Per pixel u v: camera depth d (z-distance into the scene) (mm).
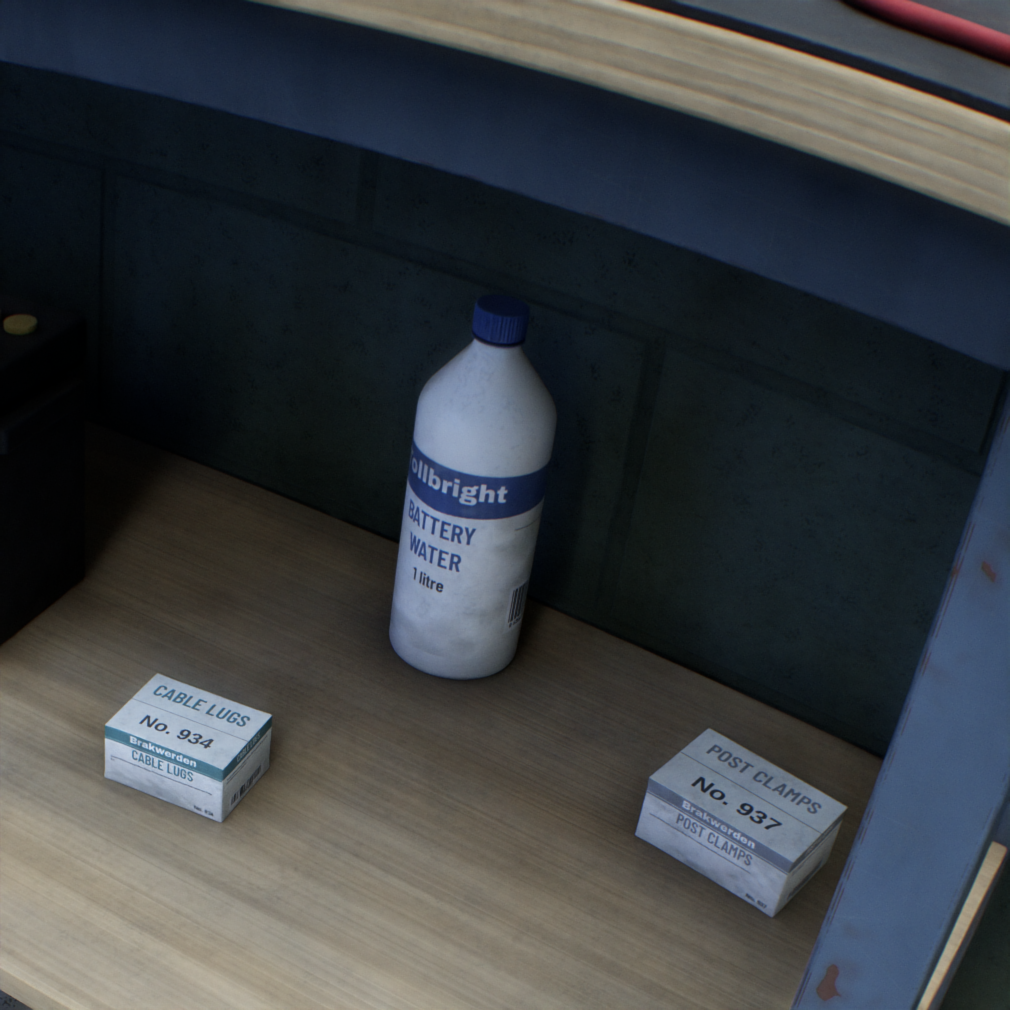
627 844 998
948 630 467
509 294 1071
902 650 1059
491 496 994
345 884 955
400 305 1123
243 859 963
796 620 1094
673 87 386
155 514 1215
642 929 949
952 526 987
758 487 1052
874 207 409
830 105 366
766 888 955
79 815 979
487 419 963
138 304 1251
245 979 899
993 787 487
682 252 982
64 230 1246
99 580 1150
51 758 1013
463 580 1038
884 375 954
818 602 1076
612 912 956
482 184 1030
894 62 356
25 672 1071
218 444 1292
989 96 346
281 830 983
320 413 1219
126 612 1125
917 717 490
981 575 450
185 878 949
